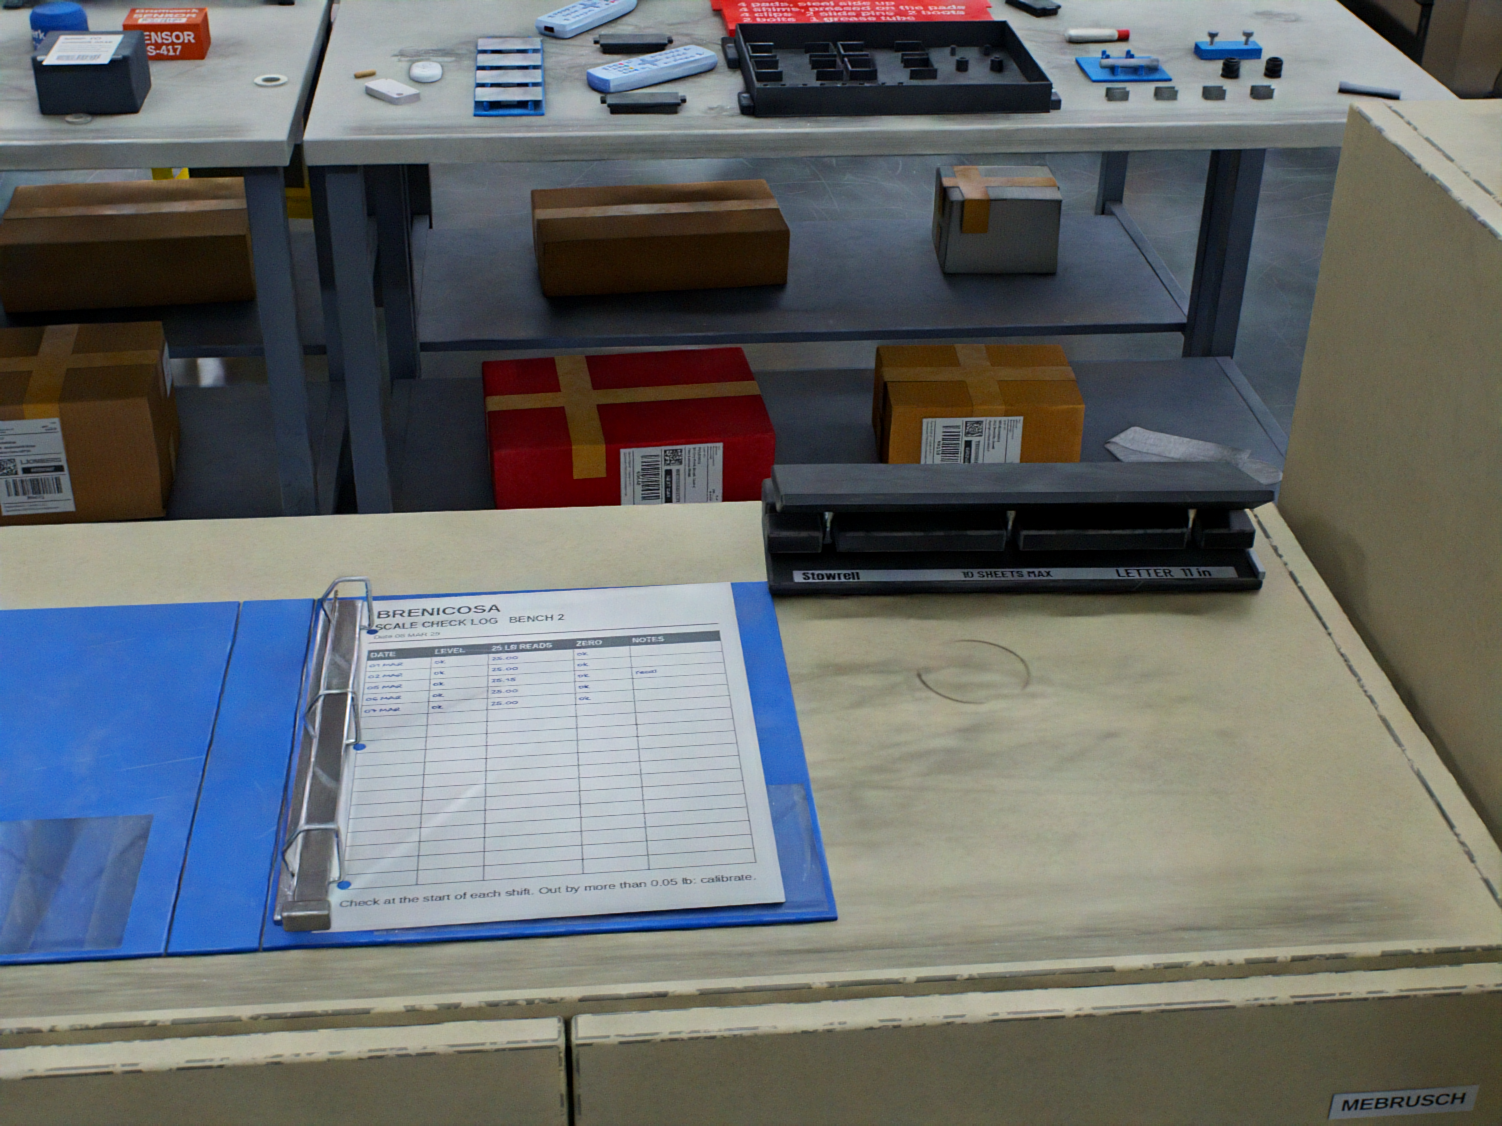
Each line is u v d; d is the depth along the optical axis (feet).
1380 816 3.250
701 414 9.818
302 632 3.644
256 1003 2.840
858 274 12.346
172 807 3.202
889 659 3.618
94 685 3.489
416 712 3.429
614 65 8.576
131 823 3.163
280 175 8.174
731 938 2.973
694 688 3.489
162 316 11.638
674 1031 2.834
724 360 10.350
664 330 11.590
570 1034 2.894
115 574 3.823
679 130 8.095
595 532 3.989
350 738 3.366
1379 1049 2.982
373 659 3.569
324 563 3.870
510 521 4.021
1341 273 3.849
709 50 8.788
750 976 2.904
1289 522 4.171
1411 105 3.767
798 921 3.003
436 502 9.817
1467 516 3.353
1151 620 3.745
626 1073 2.855
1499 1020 2.975
